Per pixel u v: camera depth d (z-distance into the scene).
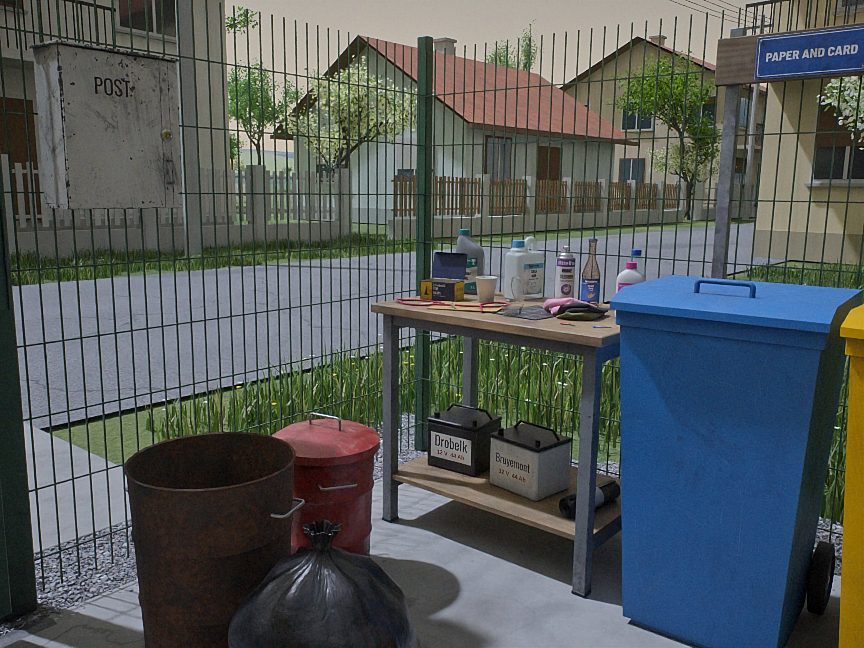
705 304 1.792
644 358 1.905
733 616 1.887
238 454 2.084
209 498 1.697
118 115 1.981
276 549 1.838
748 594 1.854
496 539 2.558
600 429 3.805
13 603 2.052
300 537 2.194
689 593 1.946
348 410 3.961
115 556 2.418
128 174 2.021
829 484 2.878
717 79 2.358
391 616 1.594
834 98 8.824
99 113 1.942
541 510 2.363
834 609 2.163
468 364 2.947
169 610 1.762
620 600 2.190
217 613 1.762
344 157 18.654
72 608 2.115
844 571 1.684
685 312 1.794
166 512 1.706
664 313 1.824
